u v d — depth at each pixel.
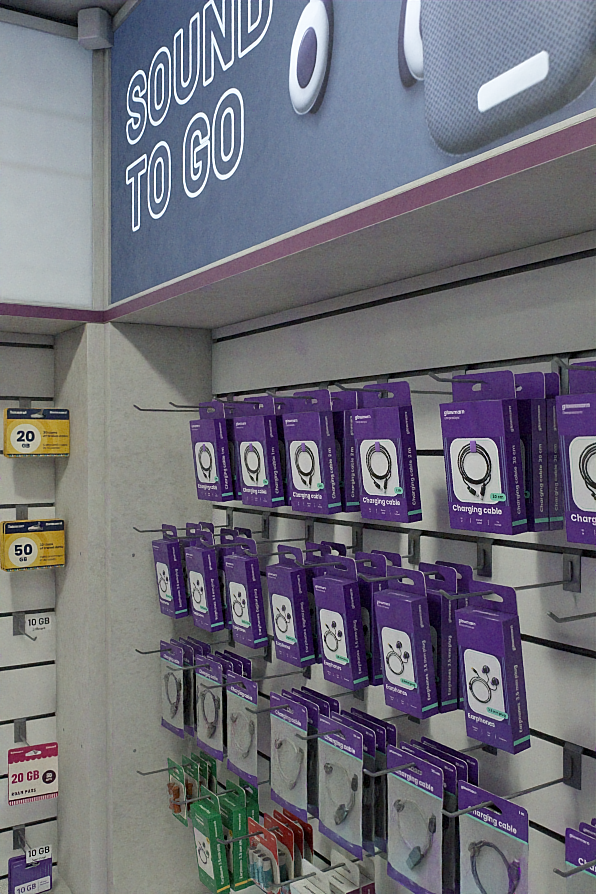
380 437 1.073
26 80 1.619
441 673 1.032
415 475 1.052
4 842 1.803
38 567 1.741
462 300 1.151
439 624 1.033
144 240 1.535
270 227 1.159
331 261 1.137
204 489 1.520
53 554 1.760
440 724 1.191
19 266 1.612
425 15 0.888
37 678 1.842
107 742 1.687
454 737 1.167
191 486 1.759
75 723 1.749
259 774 1.622
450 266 1.170
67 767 1.797
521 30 0.777
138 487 1.697
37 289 1.630
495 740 0.916
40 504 1.858
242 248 1.226
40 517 1.846
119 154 1.641
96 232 1.686
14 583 1.816
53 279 1.647
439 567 1.068
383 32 0.948
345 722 1.190
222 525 1.710
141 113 1.547
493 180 0.795
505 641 0.888
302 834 1.354
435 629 1.040
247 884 1.507
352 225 0.984
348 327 1.373
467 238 1.012
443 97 0.866
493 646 0.900
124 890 1.679
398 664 1.039
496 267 1.098
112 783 1.667
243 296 1.398
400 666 1.036
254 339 1.632
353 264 1.156
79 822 1.732
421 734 1.225
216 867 1.475
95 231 1.685
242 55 1.224
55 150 1.649
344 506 1.204
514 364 1.088
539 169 0.759
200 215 1.341
